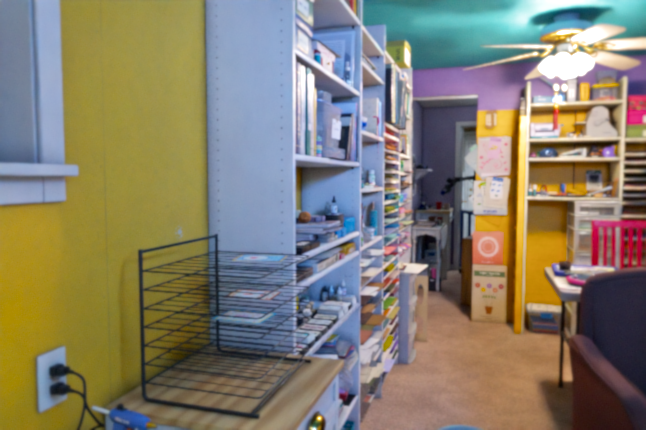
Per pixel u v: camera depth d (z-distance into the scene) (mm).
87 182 1137
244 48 1565
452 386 3225
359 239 2413
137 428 974
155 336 1388
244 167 1590
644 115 3963
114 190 1221
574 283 2689
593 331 2099
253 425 1098
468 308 5169
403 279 3587
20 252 975
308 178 2471
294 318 1579
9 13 998
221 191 1619
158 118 1380
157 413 1153
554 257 4525
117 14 1218
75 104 1099
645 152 3950
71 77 1086
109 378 1218
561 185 4397
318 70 1799
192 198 1551
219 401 1216
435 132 7292
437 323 4631
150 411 1163
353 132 2329
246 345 1627
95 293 1168
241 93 1577
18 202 954
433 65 4606
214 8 1587
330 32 2393
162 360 1421
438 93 4737
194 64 1546
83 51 1117
